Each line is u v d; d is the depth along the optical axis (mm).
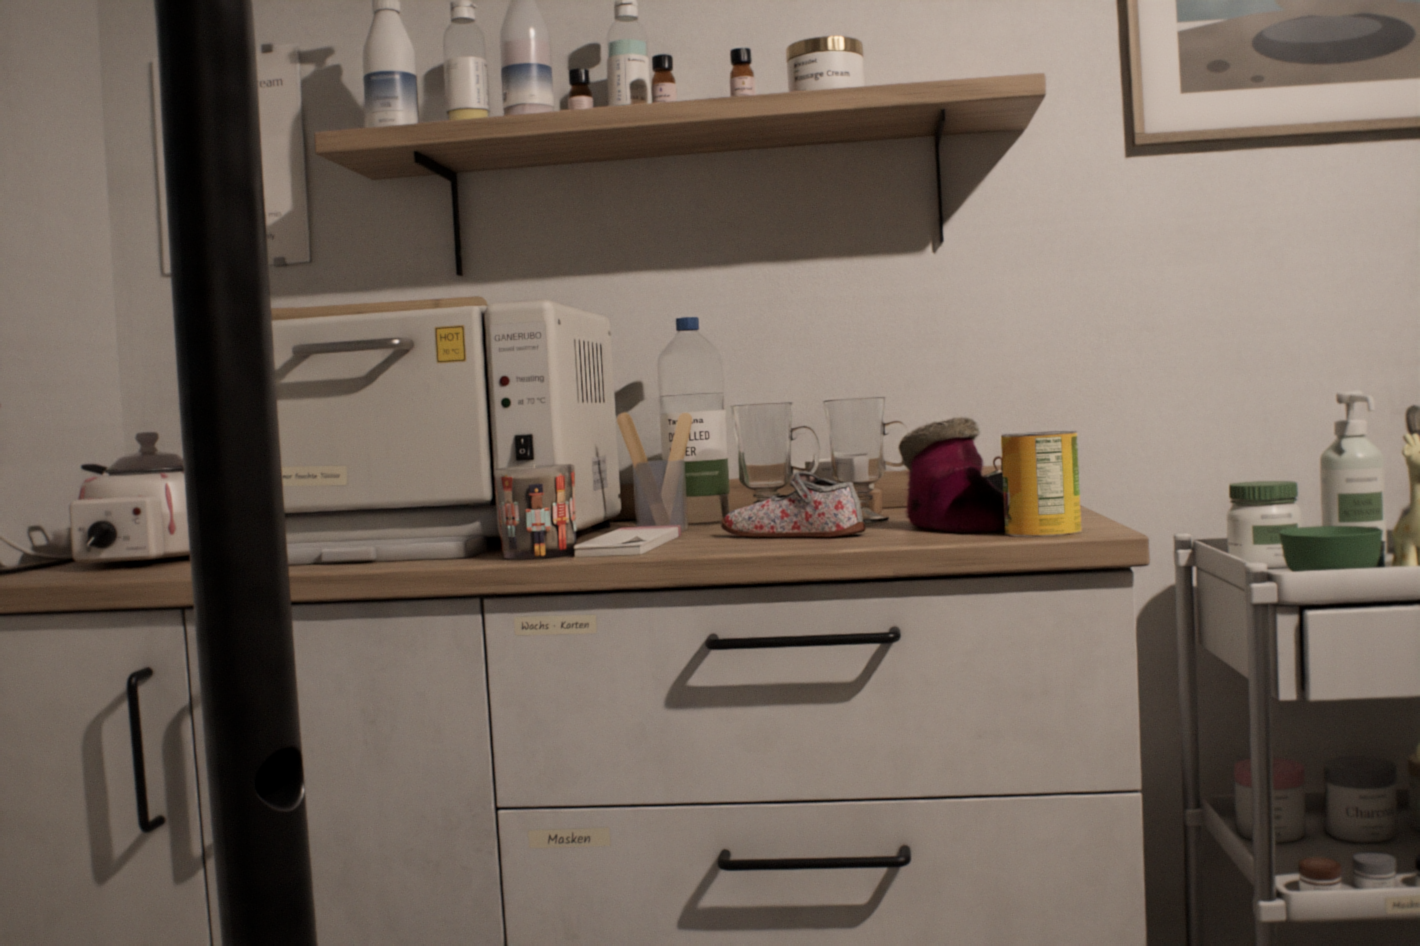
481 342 1511
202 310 407
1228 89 1769
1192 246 1794
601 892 1397
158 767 1443
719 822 1380
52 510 1782
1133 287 1804
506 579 1376
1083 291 1812
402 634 1406
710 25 1848
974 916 1356
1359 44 1748
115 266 1957
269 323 422
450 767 1408
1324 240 1775
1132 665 1328
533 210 1886
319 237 1921
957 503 1440
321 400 1534
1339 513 1622
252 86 416
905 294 1837
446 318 1509
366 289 1917
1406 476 1778
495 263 1896
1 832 1467
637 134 1706
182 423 415
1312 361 1784
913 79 1822
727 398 1870
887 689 1355
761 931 1381
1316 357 1783
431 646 1403
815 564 1342
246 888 415
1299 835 1619
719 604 1369
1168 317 1801
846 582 1360
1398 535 1443
